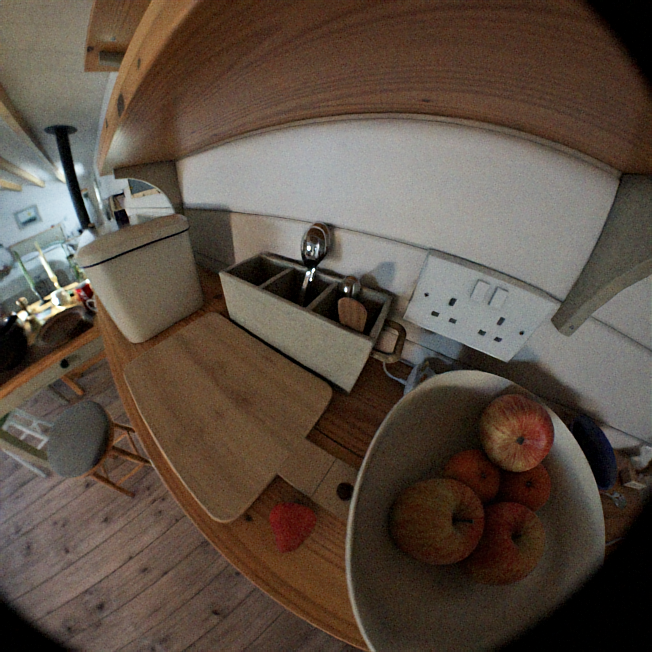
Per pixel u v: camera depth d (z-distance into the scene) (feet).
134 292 0.855
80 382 3.201
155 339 1.020
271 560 0.258
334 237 0.840
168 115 0.425
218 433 0.564
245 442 0.544
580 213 0.186
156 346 0.896
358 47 0.172
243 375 0.782
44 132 2.293
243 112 0.520
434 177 0.478
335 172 0.690
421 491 0.289
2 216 5.239
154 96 0.287
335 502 0.373
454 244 0.531
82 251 0.621
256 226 1.124
